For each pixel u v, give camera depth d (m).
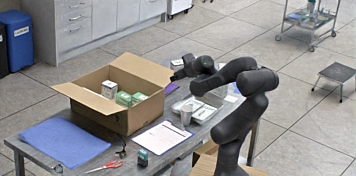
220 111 3.578
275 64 6.367
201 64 2.852
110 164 2.984
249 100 2.588
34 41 5.964
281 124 5.229
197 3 7.940
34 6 5.754
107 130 3.285
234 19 7.504
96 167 2.967
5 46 5.491
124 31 6.702
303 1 8.375
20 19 5.536
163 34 6.872
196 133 3.331
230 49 6.635
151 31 6.925
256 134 4.122
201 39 6.828
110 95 3.568
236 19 7.510
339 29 7.483
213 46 6.673
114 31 6.447
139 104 3.220
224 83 2.730
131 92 3.584
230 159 2.827
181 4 7.319
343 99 5.756
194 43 6.707
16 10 5.718
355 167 4.712
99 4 6.080
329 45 6.975
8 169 4.328
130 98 3.503
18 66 5.714
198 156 4.053
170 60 4.177
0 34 5.389
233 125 2.689
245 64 2.613
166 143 3.208
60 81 5.625
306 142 4.992
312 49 6.720
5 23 5.445
